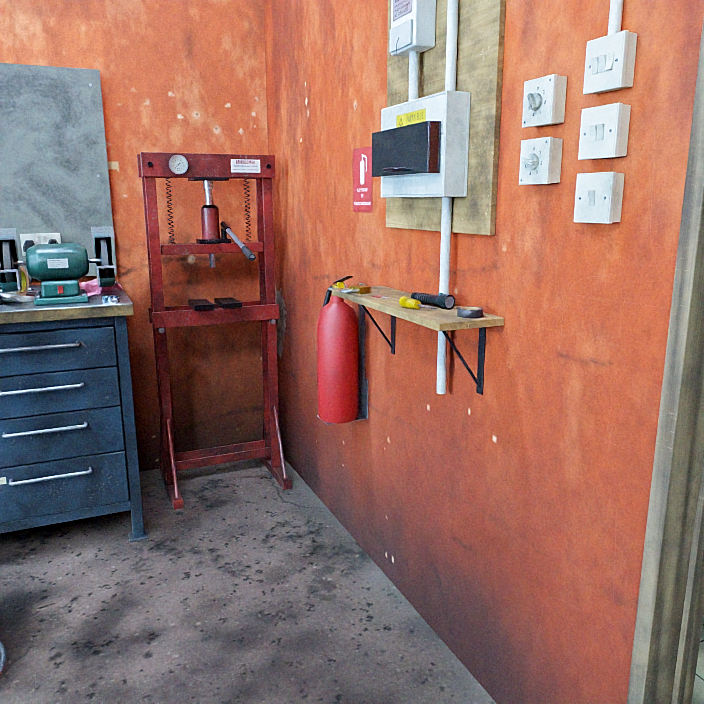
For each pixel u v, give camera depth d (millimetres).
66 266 2183
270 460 3061
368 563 2263
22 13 2478
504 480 1511
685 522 1107
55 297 2182
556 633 1389
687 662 1175
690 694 1221
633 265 1107
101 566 2250
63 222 2646
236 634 1895
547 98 1212
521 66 1321
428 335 1773
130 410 2322
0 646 1835
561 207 1253
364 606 2023
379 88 1900
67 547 2375
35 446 2211
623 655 1215
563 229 1254
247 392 3164
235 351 3096
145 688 1686
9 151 2519
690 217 984
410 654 1809
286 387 3044
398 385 1969
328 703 1634
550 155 1225
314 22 2308
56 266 2171
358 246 2142
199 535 2456
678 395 1035
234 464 3117
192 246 2638
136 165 2750
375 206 1997
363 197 2069
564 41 1205
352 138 2105
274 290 2801
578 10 1166
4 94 2473
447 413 1719
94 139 2628
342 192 2221
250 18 2809
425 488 1872
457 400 1667
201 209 2652
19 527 2254
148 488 2860
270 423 2931
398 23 1613
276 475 2920
